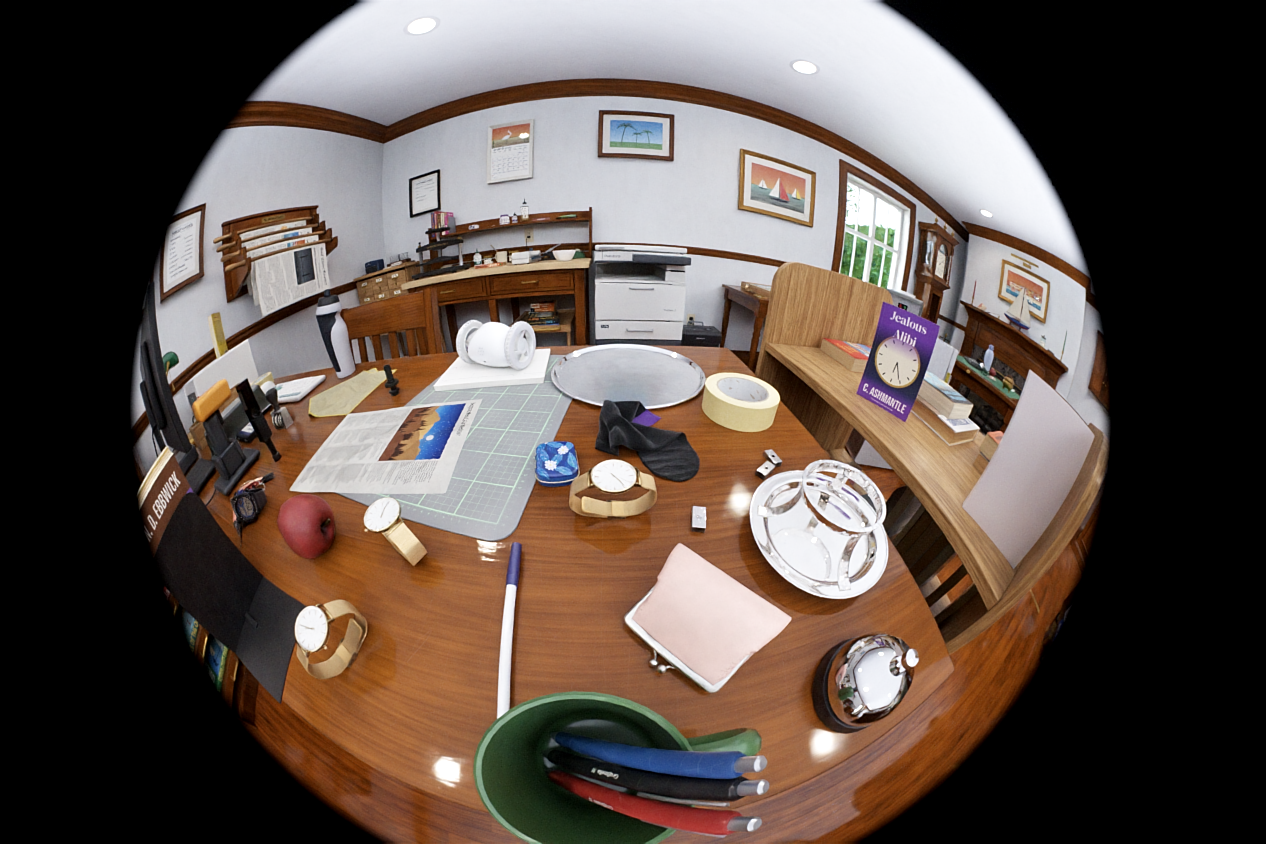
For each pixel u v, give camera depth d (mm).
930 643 104
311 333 1181
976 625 83
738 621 146
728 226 1962
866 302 570
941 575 685
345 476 277
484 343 485
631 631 178
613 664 156
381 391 487
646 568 225
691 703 128
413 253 1878
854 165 1507
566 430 391
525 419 407
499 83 1071
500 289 1623
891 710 62
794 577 190
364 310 661
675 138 1567
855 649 114
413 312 687
